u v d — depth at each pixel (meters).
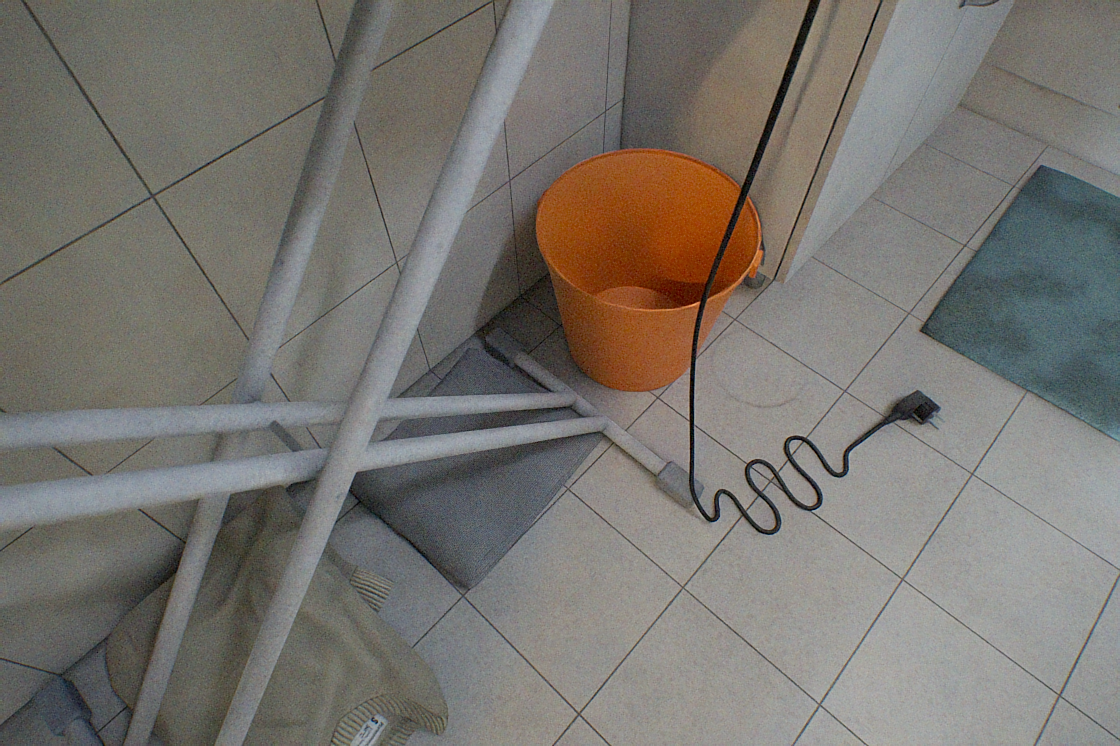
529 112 0.896
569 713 0.816
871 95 0.815
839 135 0.832
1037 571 0.901
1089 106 1.258
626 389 1.045
